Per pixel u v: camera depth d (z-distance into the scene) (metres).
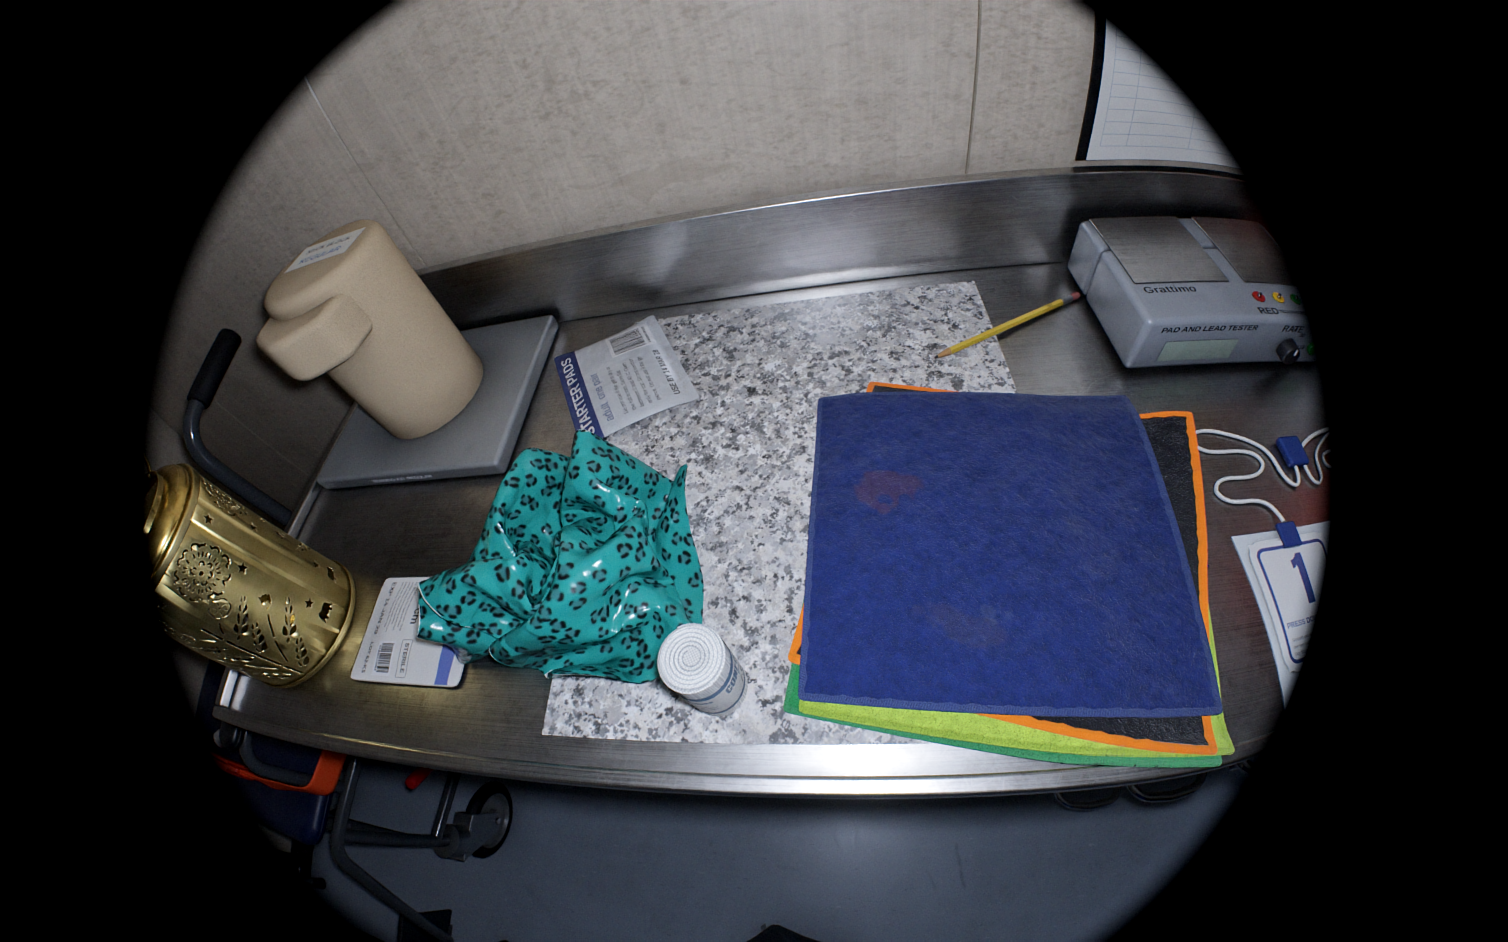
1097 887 0.765
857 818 0.923
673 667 0.273
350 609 0.421
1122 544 0.329
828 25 0.370
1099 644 0.295
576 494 0.369
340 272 0.380
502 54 0.389
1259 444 0.349
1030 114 0.412
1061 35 0.350
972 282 0.510
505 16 0.363
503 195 0.500
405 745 0.352
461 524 0.462
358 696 0.381
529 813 1.029
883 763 0.294
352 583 0.438
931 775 0.277
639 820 0.989
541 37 0.379
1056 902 0.771
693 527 0.409
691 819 0.974
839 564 0.359
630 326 0.579
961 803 0.901
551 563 0.369
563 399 0.531
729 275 0.549
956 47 0.374
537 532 0.416
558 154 0.466
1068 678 0.289
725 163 0.471
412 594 0.421
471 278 0.559
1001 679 0.297
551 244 0.524
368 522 0.488
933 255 0.516
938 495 0.375
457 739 0.349
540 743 0.338
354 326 0.398
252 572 0.336
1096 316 0.449
